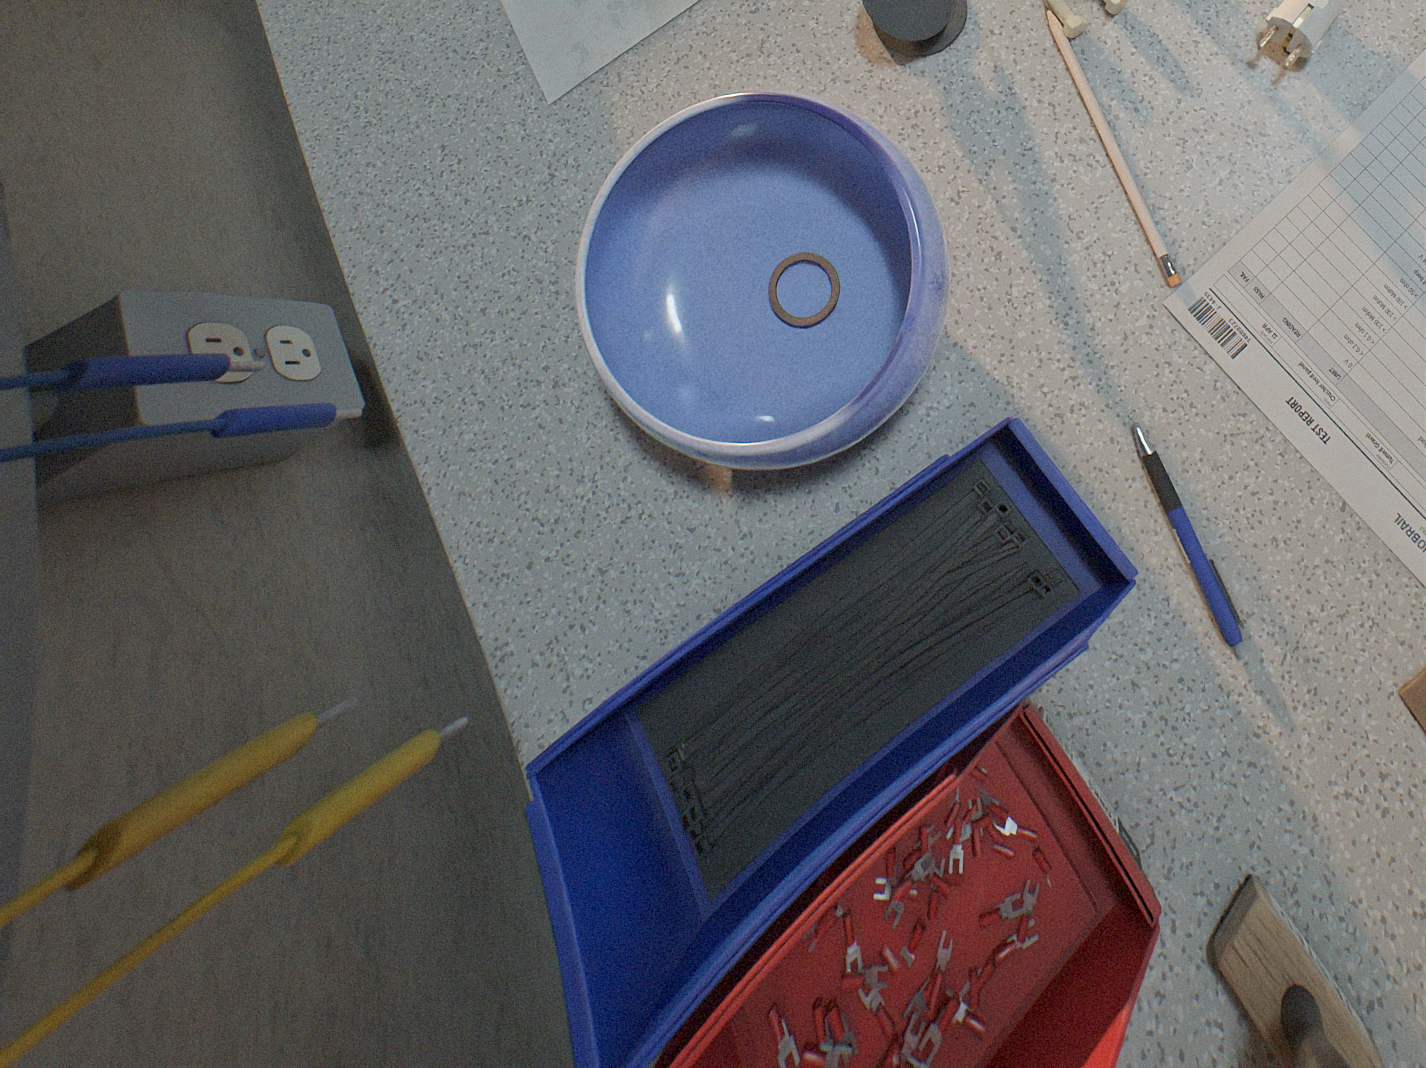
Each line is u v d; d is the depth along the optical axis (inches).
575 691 15.96
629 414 15.36
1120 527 17.20
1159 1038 13.65
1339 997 13.35
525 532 17.28
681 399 17.44
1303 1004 13.03
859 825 12.72
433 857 14.61
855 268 19.26
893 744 15.36
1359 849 14.51
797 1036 13.57
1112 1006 12.35
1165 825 14.76
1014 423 16.73
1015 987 13.66
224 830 12.70
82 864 8.53
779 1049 13.44
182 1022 11.73
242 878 9.19
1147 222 19.72
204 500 14.77
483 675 17.39
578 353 18.98
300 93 22.03
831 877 12.67
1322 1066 11.86
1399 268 19.24
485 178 20.86
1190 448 17.84
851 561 16.62
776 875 13.36
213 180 19.39
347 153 21.23
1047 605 16.17
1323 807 14.78
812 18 22.47
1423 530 16.79
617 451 18.03
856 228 19.57
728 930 12.89
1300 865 14.44
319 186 20.84
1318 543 16.84
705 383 17.92
